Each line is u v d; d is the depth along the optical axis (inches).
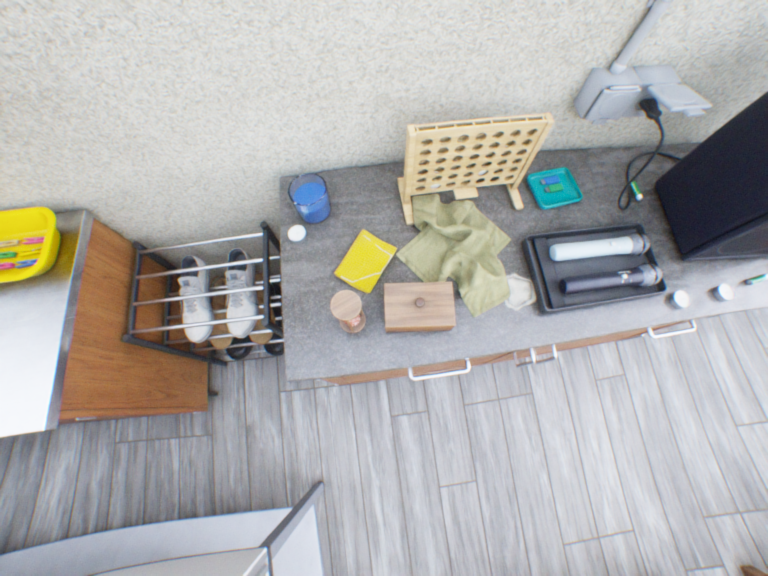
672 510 49.18
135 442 52.48
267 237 37.71
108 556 39.96
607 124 30.23
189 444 52.57
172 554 40.07
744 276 28.63
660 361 56.84
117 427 53.20
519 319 27.41
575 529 48.52
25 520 48.79
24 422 24.56
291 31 19.05
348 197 31.01
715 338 58.12
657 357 57.08
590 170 32.22
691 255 27.58
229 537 40.81
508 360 51.90
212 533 40.93
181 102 22.33
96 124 22.62
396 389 55.78
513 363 57.05
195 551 40.21
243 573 21.03
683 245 28.33
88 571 39.49
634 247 27.57
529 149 25.56
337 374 26.05
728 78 26.26
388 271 28.72
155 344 37.97
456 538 48.41
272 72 21.50
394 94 24.86
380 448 52.81
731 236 23.98
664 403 54.49
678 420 53.55
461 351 26.61
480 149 24.87
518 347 26.68
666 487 50.23
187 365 47.33
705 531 48.28
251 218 38.28
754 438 52.56
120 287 35.48
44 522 48.66
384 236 29.75
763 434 52.77
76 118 21.90
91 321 30.81
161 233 37.96
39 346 26.52
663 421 53.52
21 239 29.69
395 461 52.17
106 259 33.76
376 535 48.59
